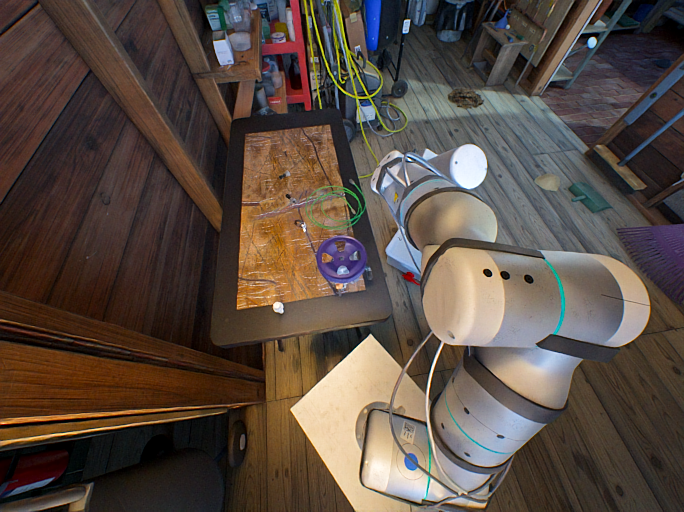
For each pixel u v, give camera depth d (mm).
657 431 1240
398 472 416
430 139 2358
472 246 244
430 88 2785
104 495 617
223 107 1371
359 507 703
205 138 1269
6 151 429
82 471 1187
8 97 443
